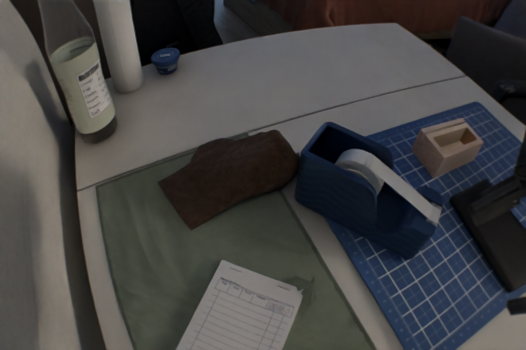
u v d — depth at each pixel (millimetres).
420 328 276
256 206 374
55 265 295
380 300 300
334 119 473
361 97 512
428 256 329
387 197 361
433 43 2336
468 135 414
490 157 434
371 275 318
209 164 390
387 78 556
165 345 269
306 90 517
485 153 440
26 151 301
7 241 212
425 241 295
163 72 537
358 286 314
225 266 319
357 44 637
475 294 294
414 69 590
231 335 274
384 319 290
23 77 330
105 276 311
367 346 272
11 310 190
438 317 282
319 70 558
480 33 922
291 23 1626
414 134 456
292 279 314
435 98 529
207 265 327
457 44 1029
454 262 322
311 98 504
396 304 296
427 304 293
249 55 586
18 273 213
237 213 368
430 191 318
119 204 370
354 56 600
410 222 298
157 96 504
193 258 331
